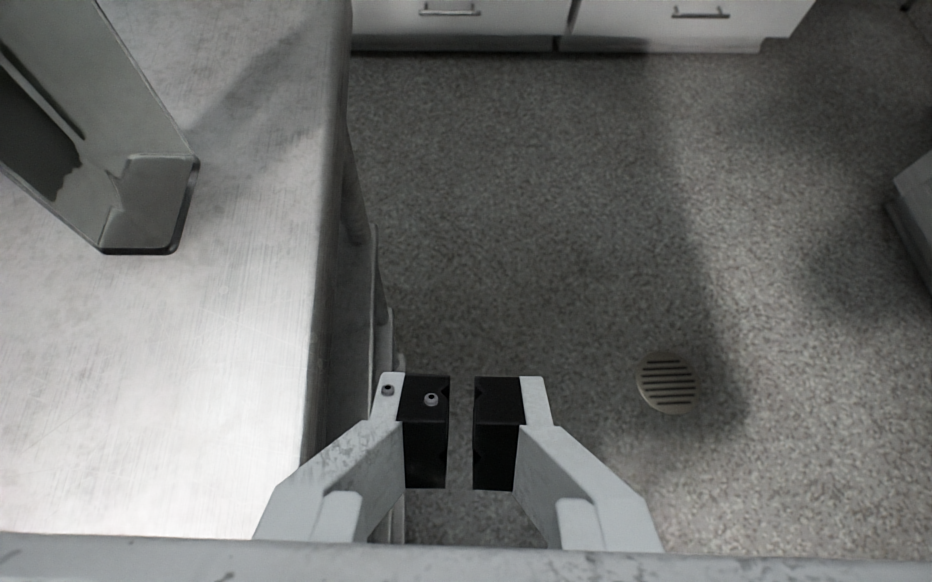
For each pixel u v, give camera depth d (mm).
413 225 1239
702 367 1109
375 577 52
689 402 1068
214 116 239
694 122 1452
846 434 1057
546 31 1405
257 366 185
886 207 1340
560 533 66
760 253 1255
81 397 176
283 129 237
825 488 1005
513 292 1169
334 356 448
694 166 1375
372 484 84
